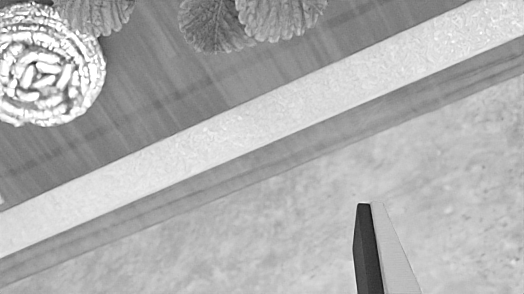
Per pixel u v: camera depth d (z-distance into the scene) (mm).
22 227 402
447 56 333
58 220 398
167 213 421
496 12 322
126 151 368
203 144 367
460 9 322
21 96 324
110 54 343
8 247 410
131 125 361
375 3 320
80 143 368
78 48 326
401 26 324
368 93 346
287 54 335
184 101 352
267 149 395
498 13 322
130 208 422
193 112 354
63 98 323
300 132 388
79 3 236
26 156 375
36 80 328
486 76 364
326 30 328
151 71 346
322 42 331
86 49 320
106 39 340
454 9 323
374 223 114
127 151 368
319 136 388
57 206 393
